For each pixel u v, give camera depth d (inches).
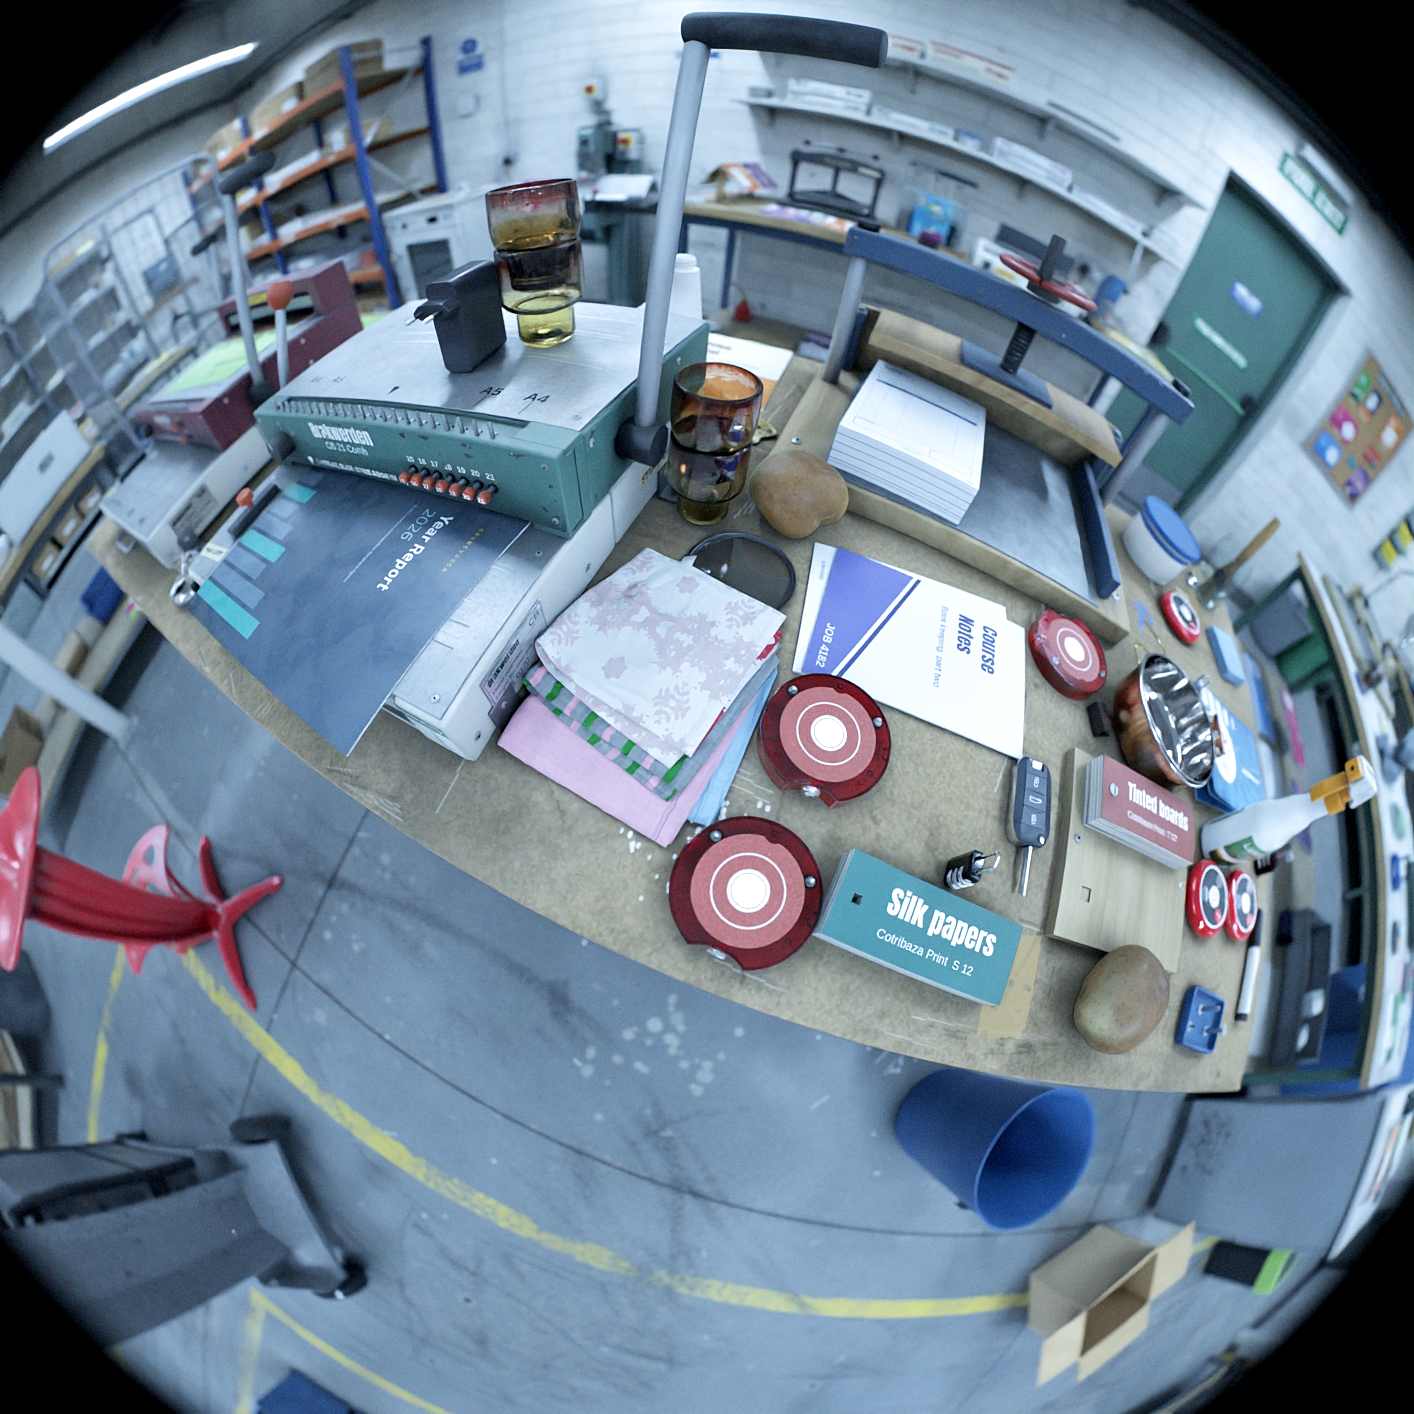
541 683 14.00
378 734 13.80
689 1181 31.89
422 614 12.18
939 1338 19.52
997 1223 18.31
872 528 18.61
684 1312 24.24
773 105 38.47
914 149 41.02
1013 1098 24.26
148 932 23.68
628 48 33.86
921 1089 34.49
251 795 44.02
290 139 43.23
